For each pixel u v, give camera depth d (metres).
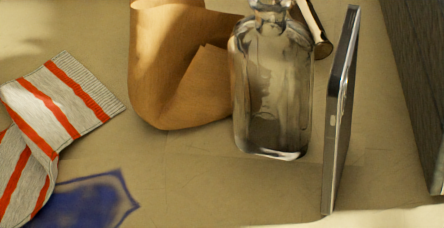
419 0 0.583
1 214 0.638
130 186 0.649
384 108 0.676
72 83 0.706
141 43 0.644
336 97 0.511
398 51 0.671
